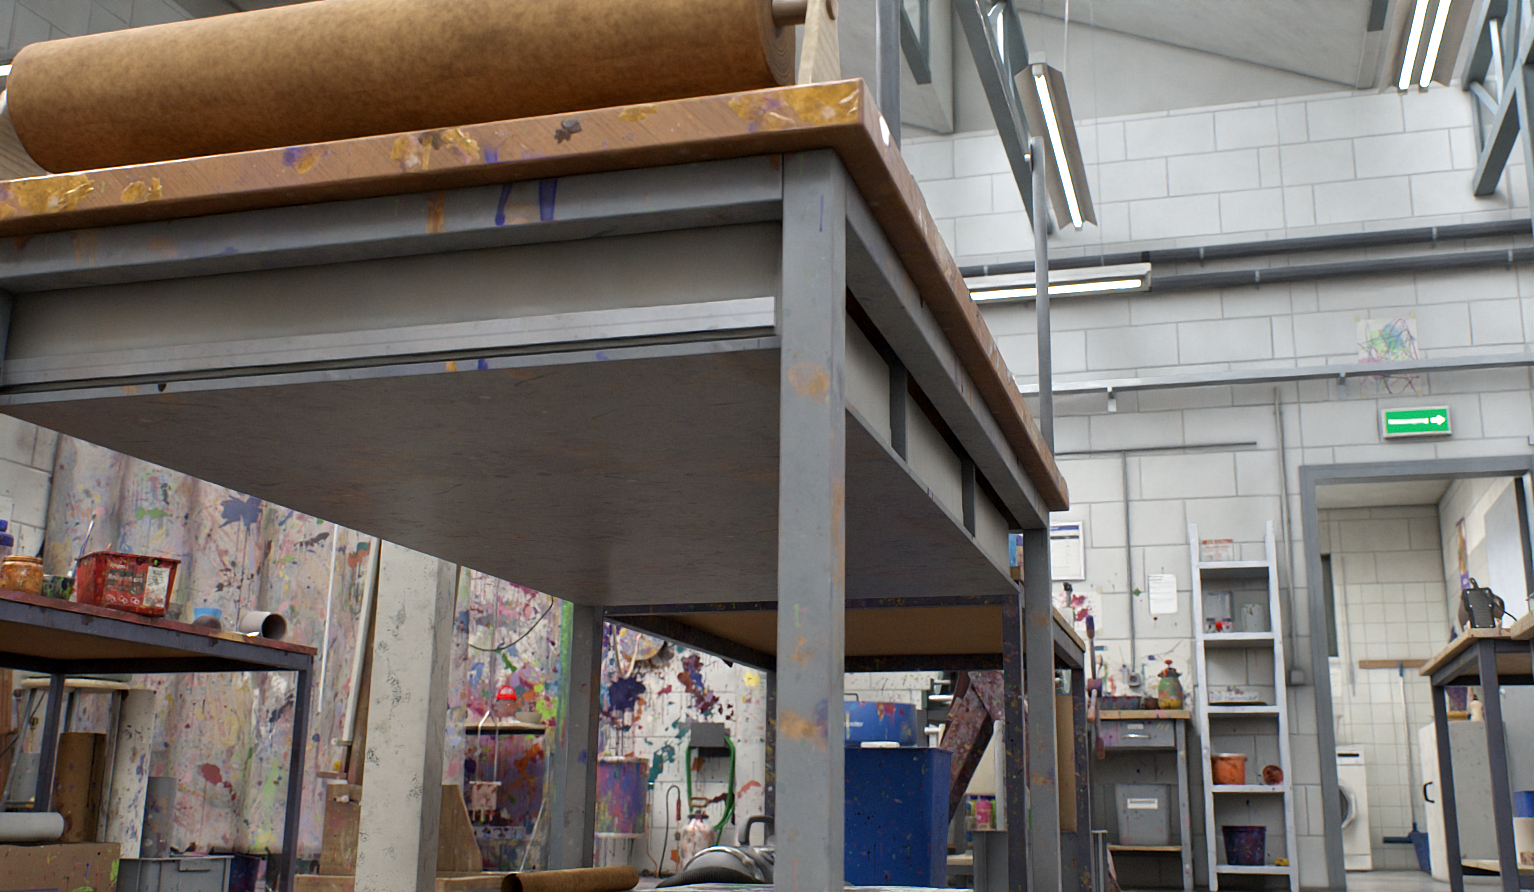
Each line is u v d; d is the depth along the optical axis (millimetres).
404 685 2484
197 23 1372
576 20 1251
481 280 1277
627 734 8722
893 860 3793
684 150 1169
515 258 1274
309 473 1624
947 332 1599
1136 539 8219
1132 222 8665
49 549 6486
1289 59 8501
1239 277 8311
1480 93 7989
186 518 7486
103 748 3653
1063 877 3623
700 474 1610
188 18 7808
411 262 1301
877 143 1169
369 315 1299
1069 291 7719
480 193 1233
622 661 8839
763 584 2365
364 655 5227
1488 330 7996
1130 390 8368
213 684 6625
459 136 1216
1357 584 11647
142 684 6255
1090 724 5919
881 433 1552
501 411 1366
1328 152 8459
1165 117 8770
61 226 1334
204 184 1274
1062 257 8725
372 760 2457
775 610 2679
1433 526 11601
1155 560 8165
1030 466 2201
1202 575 7921
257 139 1371
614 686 8813
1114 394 8442
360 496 1740
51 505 6670
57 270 1332
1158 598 8108
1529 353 7769
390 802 2437
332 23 1316
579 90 1279
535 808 8755
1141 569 8173
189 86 1350
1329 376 8067
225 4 8120
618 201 1197
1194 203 8595
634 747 8692
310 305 1318
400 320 1289
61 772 3591
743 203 1168
